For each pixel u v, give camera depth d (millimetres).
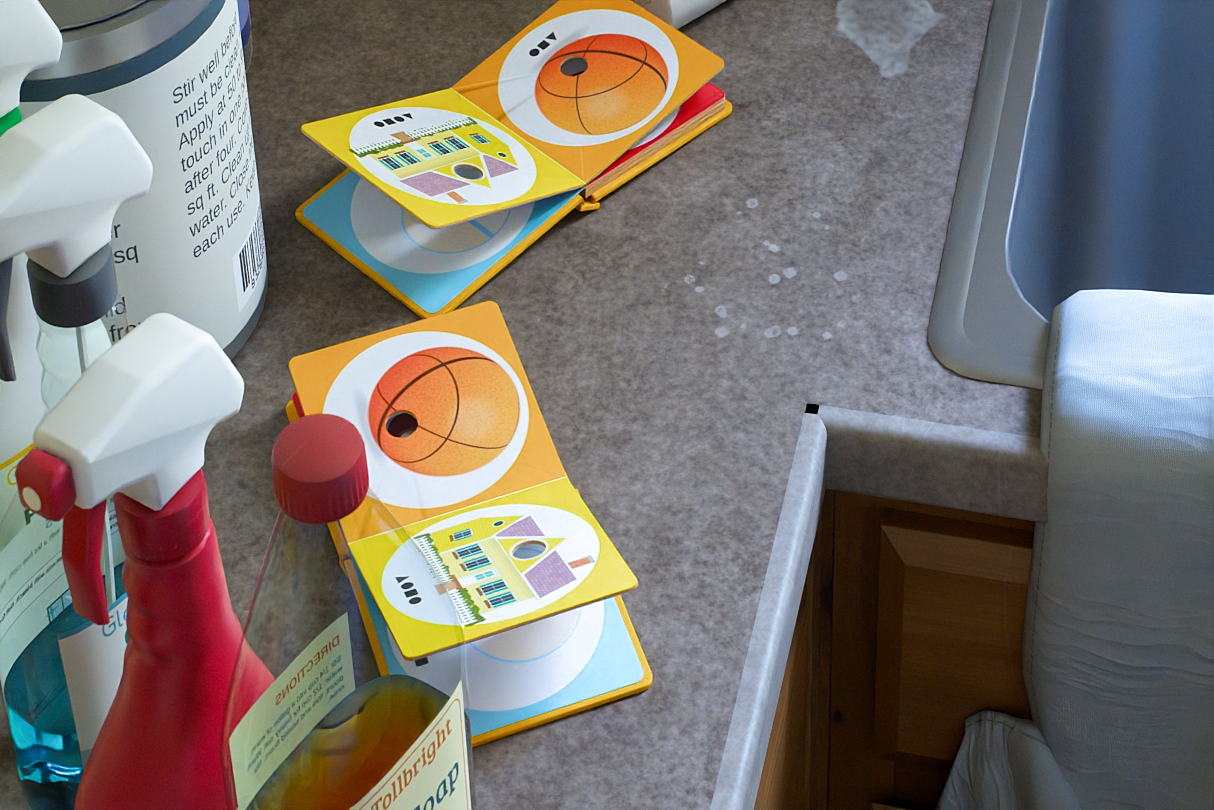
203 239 1404
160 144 1358
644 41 1593
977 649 1475
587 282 1492
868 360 1443
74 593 1044
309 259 1513
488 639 1306
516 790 1253
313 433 1012
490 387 1402
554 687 1289
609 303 1480
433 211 1460
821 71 1614
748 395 1427
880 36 1636
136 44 1324
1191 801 1468
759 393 1428
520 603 1267
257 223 1459
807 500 1377
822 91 1601
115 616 1189
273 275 1505
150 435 1028
